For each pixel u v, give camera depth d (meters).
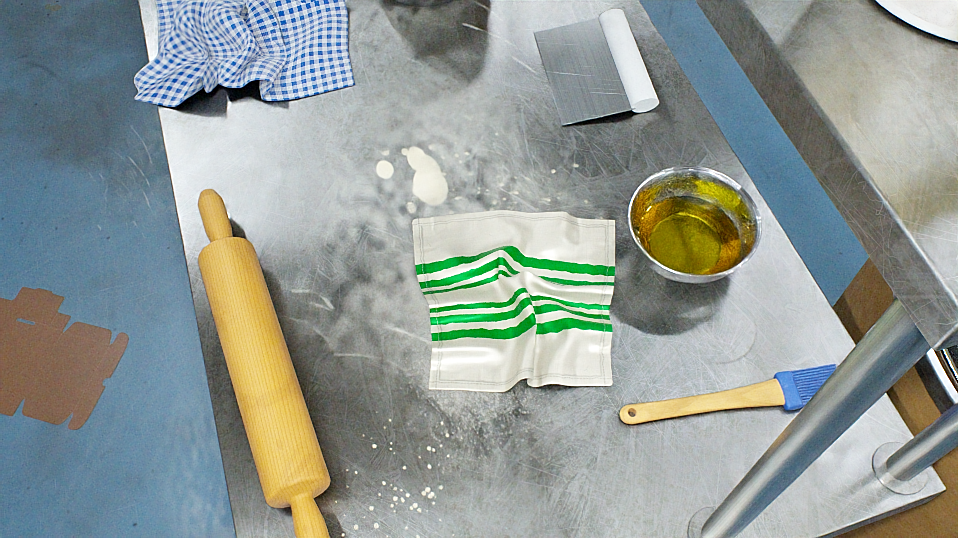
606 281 0.846
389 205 0.904
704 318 0.828
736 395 0.776
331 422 0.779
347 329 0.828
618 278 0.853
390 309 0.839
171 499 1.649
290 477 0.696
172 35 1.015
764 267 0.857
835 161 0.363
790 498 0.736
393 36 1.034
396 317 0.834
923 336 0.368
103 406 1.752
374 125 0.962
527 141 0.946
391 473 0.753
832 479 0.744
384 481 0.749
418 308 0.839
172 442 1.709
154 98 0.983
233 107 0.979
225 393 0.795
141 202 2.019
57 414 1.742
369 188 0.916
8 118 2.162
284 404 0.732
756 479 0.573
